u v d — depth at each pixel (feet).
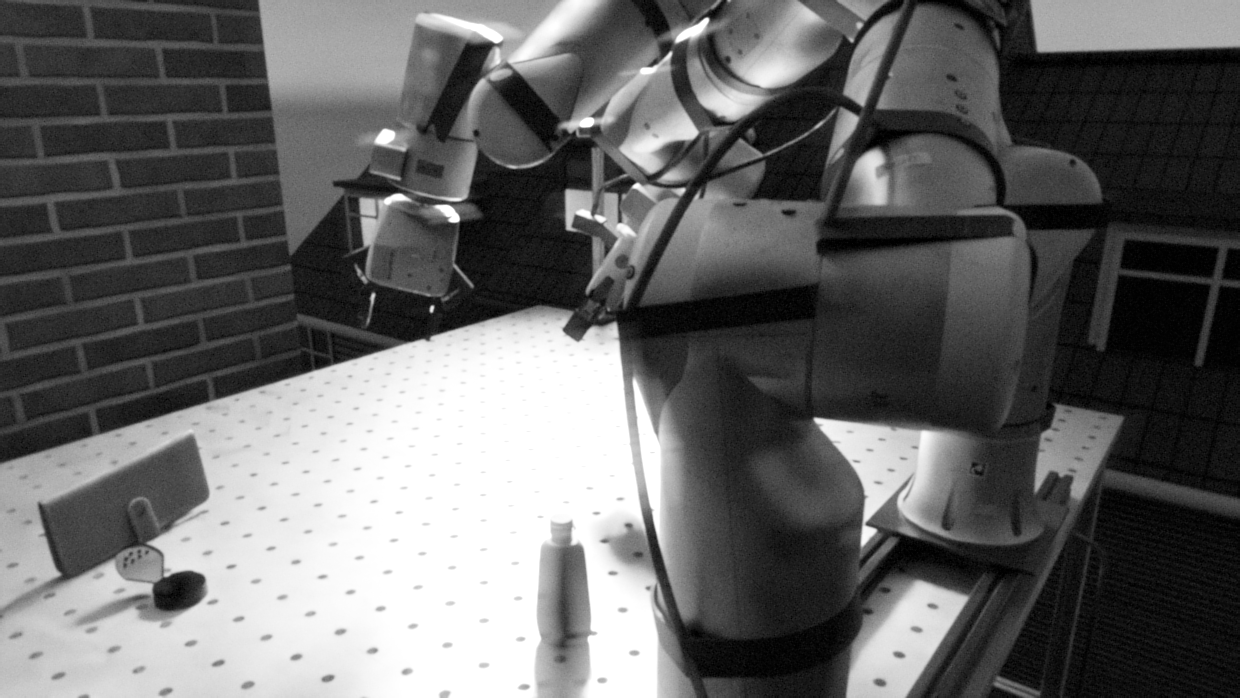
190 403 5.577
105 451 4.259
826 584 1.582
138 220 5.112
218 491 3.827
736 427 1.497
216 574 3.173
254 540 3.410
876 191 1.578
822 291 1.383
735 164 3.444
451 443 4.327
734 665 1.617
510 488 3.838
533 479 3.924
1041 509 3.364
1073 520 3.638
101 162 4.894
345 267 3.429
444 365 5.548
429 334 3.549
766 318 1.407
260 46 5.508
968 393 1.347
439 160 3.175
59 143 4.710
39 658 2.710
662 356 1.507
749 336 1.430
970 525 3.105
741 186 3.470
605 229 4.003
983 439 3.028
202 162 5.350
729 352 1.454
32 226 4.681
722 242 1.461
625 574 3.155
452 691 2.549
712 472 1.528
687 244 1.480
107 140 4.898
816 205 1.501
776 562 1.540
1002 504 3.082
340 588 3.078
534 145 2.779
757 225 1.467
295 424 4.586
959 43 1.847
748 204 1.531
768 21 2.554
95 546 3.221
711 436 1.510
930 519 3.190
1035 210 2.719
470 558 3.269
